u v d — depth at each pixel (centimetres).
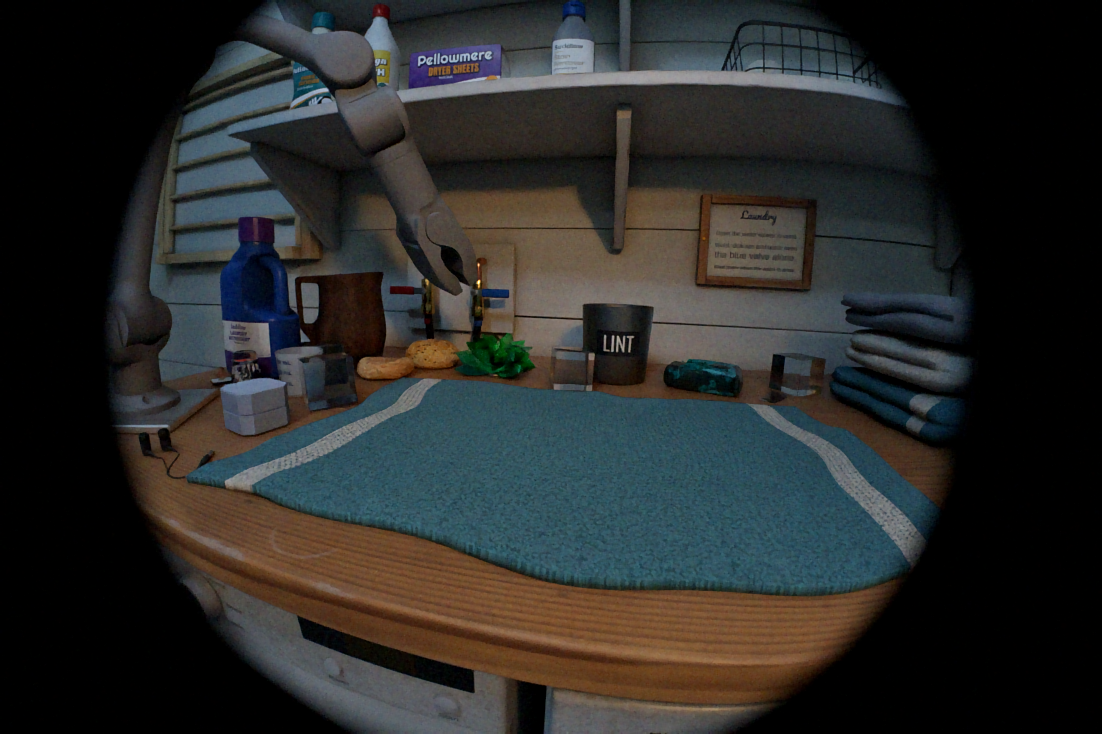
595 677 16.5
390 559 21.7
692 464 34.4
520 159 81.8
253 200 95.5
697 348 80.4
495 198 84.1
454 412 46.6
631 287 81.3
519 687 28.6
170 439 32.1
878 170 67.7
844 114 48.0
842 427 44.7
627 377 63.0
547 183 81.4
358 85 41.2
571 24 59.9
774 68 48.6
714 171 74.6
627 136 56.1
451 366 72.3
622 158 59.5
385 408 46.9
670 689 15.8
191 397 44.8
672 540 23.6
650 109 54.7
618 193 65.7
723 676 15.2
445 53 60.9
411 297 89.4
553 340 86.3
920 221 67.2
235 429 37.3
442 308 88.2
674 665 15.6
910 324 39.9
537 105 55.2
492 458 34.8
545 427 42.3
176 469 28.8
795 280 73.3
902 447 37.7
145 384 38.2
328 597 19.0
